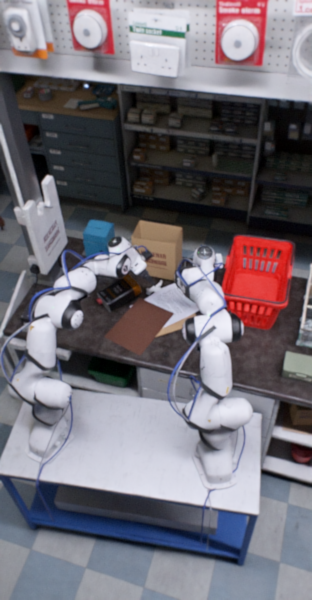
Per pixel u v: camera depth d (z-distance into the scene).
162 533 2.516
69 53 1.742
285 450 2.801
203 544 2.474
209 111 3.860
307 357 2.239
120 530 2.534
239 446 2.201
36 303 1.907
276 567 2.529
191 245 4.131
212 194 4.340
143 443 2.229
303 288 2.592
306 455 2.652
